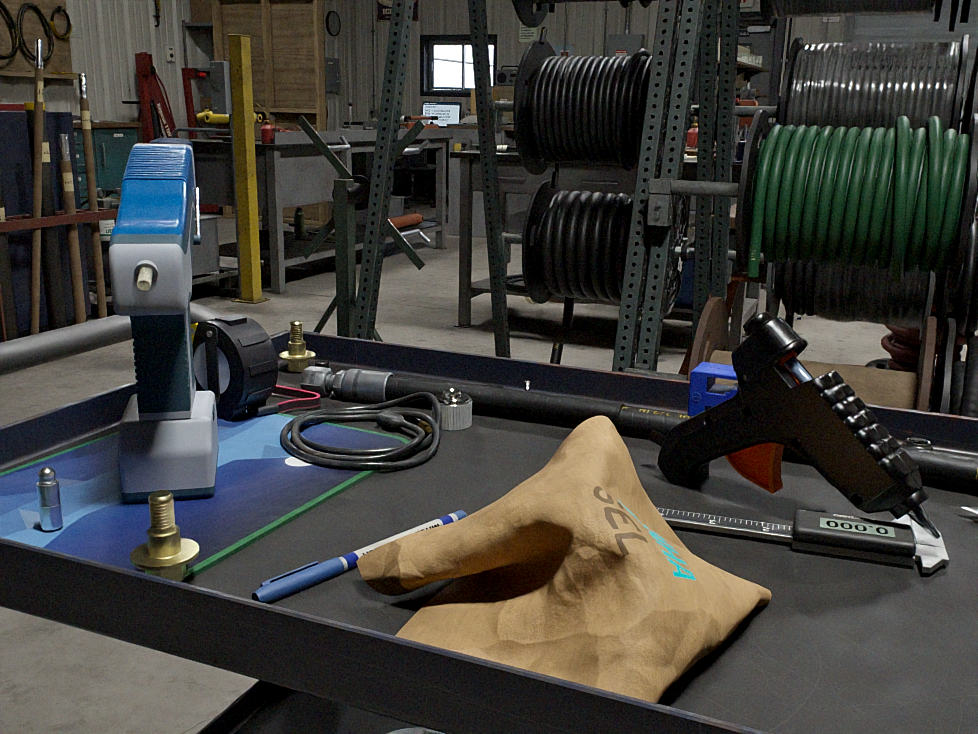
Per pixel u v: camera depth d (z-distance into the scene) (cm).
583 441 49.3
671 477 65.1
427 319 509.8
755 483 61.9
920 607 49.8
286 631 42.8
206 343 74.2
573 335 481.7
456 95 1143.6
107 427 73.9
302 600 48.9
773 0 267.7
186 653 45.5
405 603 48.8
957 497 64.3
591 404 75.2
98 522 56.7
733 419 61.0
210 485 60.1
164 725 174.8
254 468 65.5
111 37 830.8
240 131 517.9
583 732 37.9
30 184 427.9
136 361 57.9
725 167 291.2
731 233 334.3
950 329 191.2
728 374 73.5
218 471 64.8
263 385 75.0
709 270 311.4
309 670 42.8
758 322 59.5
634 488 49.0
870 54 264.5
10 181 418.4
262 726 94.9
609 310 543.9
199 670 191.6
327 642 42.0
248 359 73.3
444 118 1130.0
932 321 195.1
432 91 1167.4
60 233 446.0
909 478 55.1
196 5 901.3
